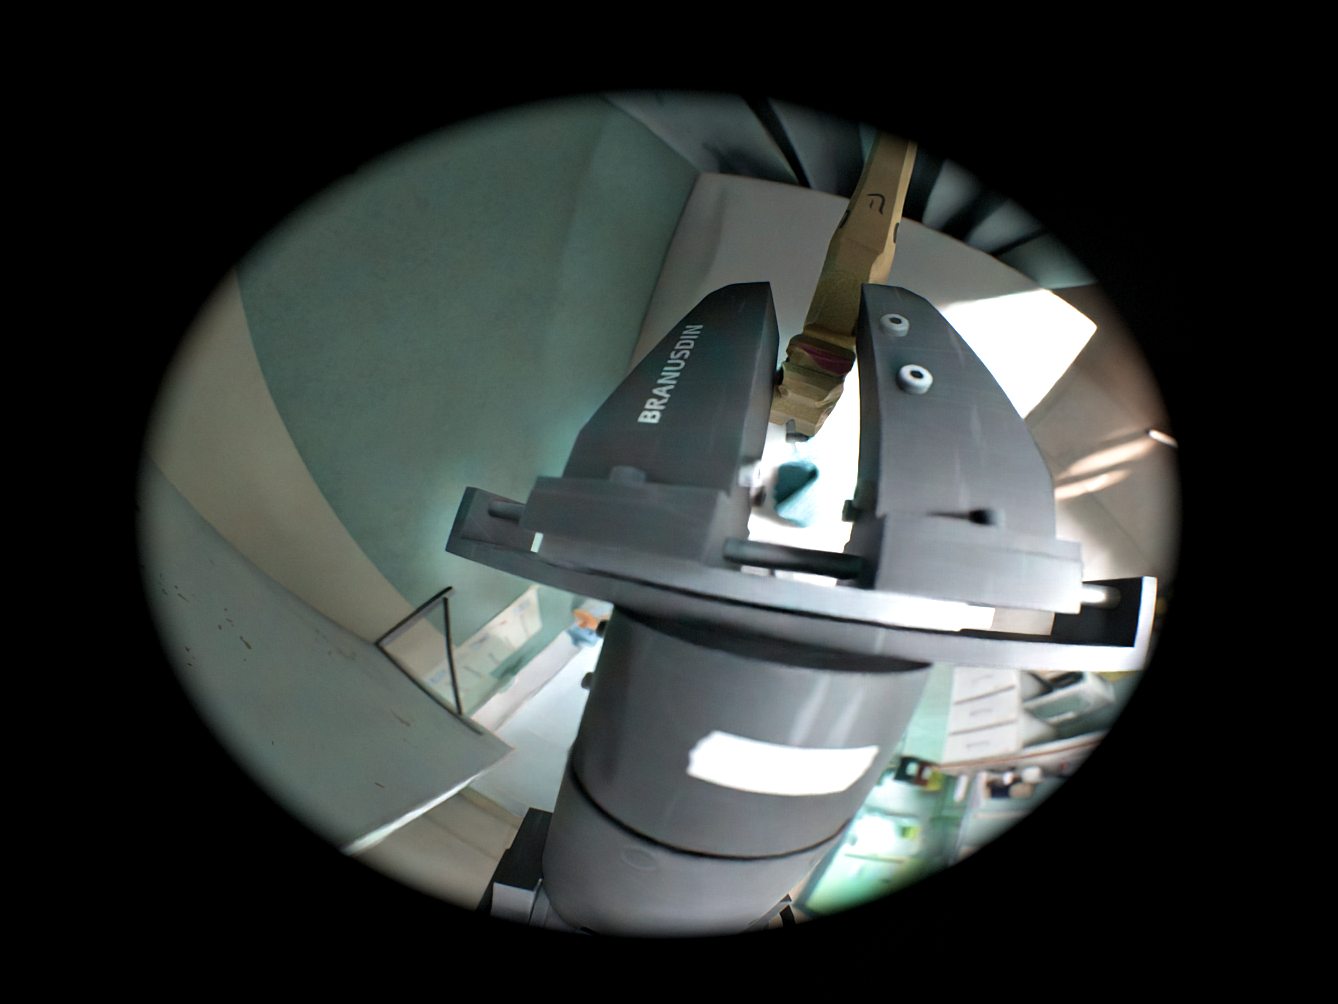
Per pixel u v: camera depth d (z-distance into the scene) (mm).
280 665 85
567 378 359
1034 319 158
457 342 209
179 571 53
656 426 63
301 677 95
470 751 199
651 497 51
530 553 80
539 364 305
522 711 1698
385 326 150
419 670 463
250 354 86
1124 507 547
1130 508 529
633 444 63
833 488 364
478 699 880
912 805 2100
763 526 513
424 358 196
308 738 59
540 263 205
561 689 1888
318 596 219
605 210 195
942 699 1662
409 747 123
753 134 121
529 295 226
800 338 75
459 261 153
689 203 241
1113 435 489
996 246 150
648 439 62
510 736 1551
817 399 74
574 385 379
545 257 203
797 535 490
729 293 68
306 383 129
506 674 980
